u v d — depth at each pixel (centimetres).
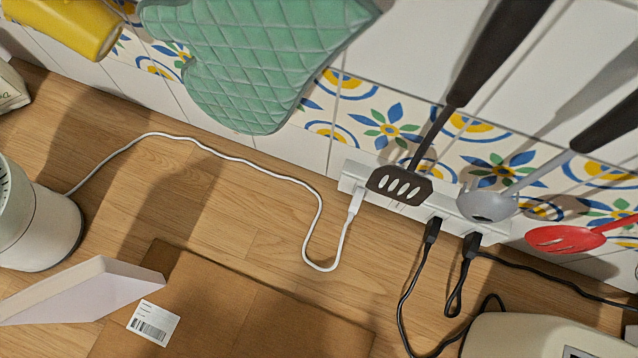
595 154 33.3
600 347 37.6
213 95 38.8
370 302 57.0
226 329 54.5
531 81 28.9
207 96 39.6
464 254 53.0
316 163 61.4
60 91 71.0
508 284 58.5
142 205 62.2
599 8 21.9
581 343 37.7
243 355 53.2
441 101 35.3
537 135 34.1
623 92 26.4
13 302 37.7
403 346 54.6
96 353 52.7
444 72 31.7
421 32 28.9
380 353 54.1
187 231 60.7
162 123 68.6
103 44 36.0
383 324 55.7
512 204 35.5
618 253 48.2
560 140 33.5
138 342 53.5
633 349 37.6
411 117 39.2
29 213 47.7
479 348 48.6
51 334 53.9
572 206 42.2
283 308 55.9
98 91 71.1
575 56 25.4
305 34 25.0
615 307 57.4
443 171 46.8
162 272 57.5
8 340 53.4
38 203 49.8
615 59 24.4
